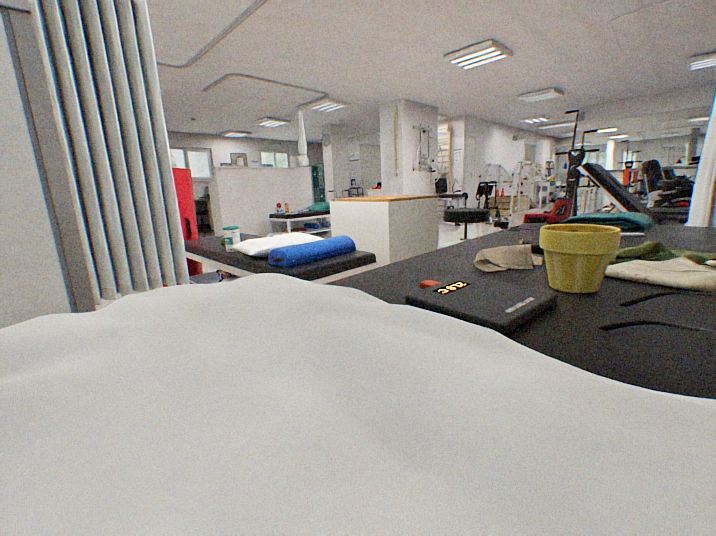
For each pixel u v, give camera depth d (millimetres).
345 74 4698
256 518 68
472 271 636
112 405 110
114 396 117
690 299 451
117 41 1793
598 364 302
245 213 5931
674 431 91
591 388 110
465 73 4883
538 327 382
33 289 1015
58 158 1019
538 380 112
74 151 1819
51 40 1704
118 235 1892
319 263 1834
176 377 121
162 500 77
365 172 9270
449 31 3507
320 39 3562
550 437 85
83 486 81
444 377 115
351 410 107
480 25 3403
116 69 1858
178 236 2127
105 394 118
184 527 68
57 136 1012
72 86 1677
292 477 77
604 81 5610
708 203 1122
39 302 1028
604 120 7302
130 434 97
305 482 75
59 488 80
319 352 134
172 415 105
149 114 2045
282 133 9344
